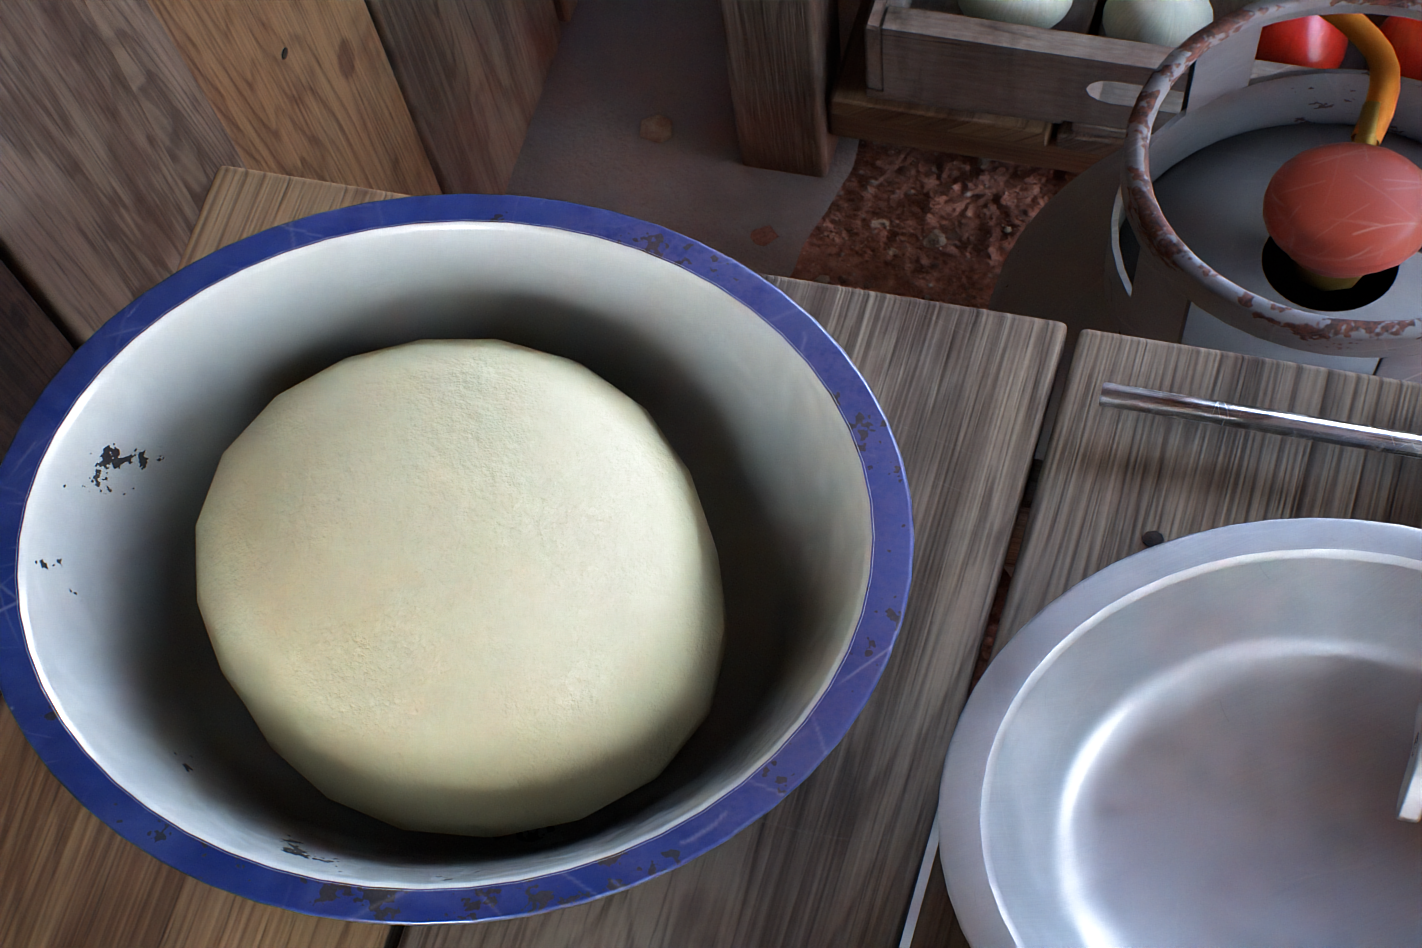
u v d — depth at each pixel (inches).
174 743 36.30
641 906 36.64
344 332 38.20
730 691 37.45
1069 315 53.69
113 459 36.87
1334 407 38.80
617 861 33.27
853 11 75.05
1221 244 52.34
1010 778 35.33
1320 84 52.34
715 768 35.85
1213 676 37.11
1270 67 63.96
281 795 37.07
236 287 36.80
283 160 54.45
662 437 36.75
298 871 33.51
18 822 37.61
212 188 41.28
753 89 68.78
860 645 34.14
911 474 38.79
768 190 73.07
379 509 35.15
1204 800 36.57
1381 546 35.66
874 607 34.32
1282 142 53.45
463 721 34.52
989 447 38.88
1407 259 51.84
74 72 43.71
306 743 35.41
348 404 36.13
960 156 73.28
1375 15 68.29
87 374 36.24
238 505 35.85
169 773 35.34
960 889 34.26
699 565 35.82
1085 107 66.77
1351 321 46.15
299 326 37.81
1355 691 37.02
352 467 35.46
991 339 39.53
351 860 34.87
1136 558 35.80
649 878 33.19
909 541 34.63
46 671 34.77
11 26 41.11
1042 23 67.43
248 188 41.23
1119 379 39.16
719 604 36.03
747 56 67.09
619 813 36.71
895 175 73.17
